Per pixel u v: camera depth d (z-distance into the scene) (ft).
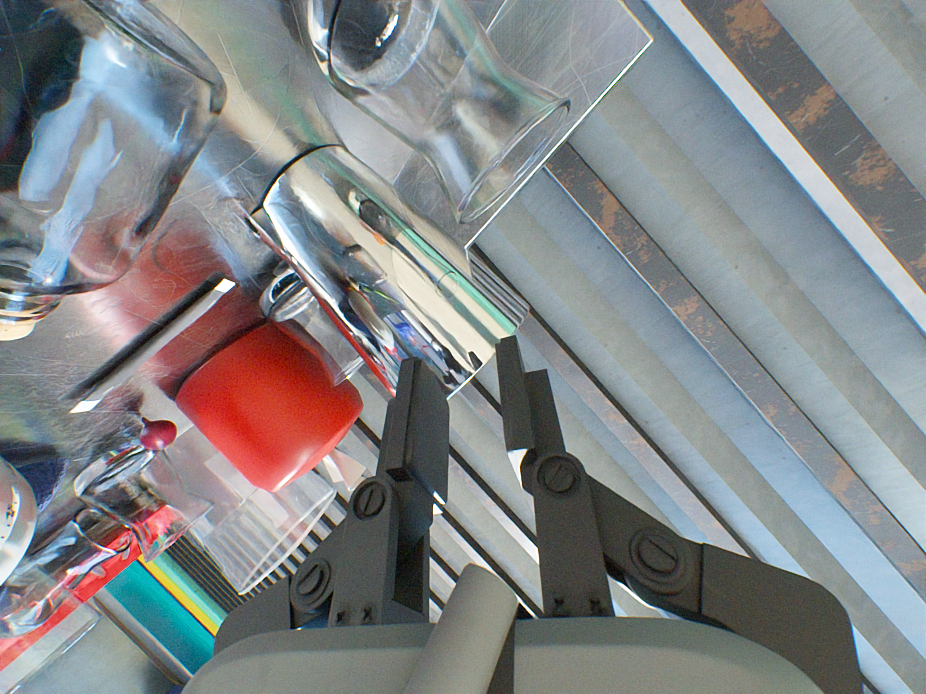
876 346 0.920
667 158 0.904
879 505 0.957
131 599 10.760
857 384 0.934
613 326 1.156
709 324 0.941
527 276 1.147
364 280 0.567
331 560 0.280
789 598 0.194
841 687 0.169
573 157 0.907
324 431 0.981
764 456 1.165
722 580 0.207
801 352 0.919
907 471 0.934
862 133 0.684
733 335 0.928
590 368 1.194
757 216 0.909
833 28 0.672
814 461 0.978
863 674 1.260
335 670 0.175
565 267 1.148
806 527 1.205
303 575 0.272
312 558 0.286
